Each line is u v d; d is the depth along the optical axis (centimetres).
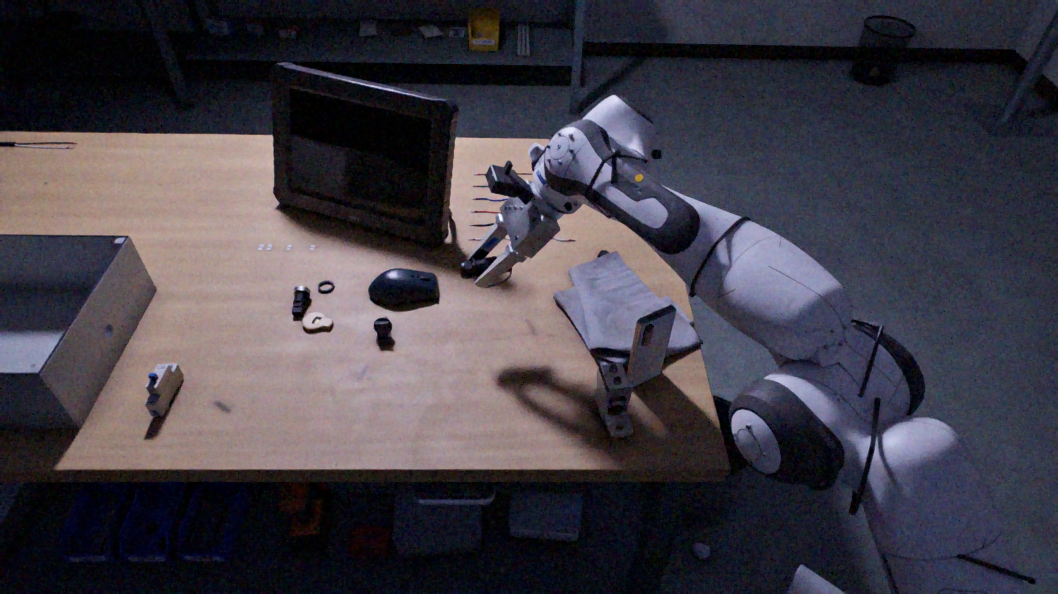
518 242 103.1
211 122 327.1
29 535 159.0
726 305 73.2
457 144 163.0
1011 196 300.5
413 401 109.1
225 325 119.7
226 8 367.2
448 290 127.4
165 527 160.8
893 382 69.0
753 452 67.4
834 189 300.8
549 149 87.2
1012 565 60.5
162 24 308.3
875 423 64.0
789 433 64.5
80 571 153.4
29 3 363.7
